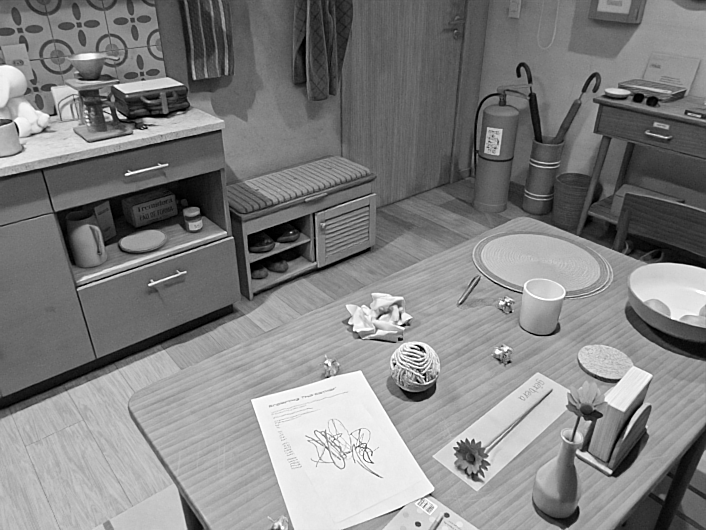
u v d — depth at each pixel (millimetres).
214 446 918
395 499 829
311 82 2626
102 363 2210
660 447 915
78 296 1981
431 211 3453
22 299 1853
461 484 854
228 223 2279
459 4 3246
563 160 3355
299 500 830
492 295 1300
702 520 1630
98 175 1855
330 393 1022
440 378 1058
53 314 1940
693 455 1408
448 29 3268
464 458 868
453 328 1192
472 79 3571
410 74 3215
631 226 1718
